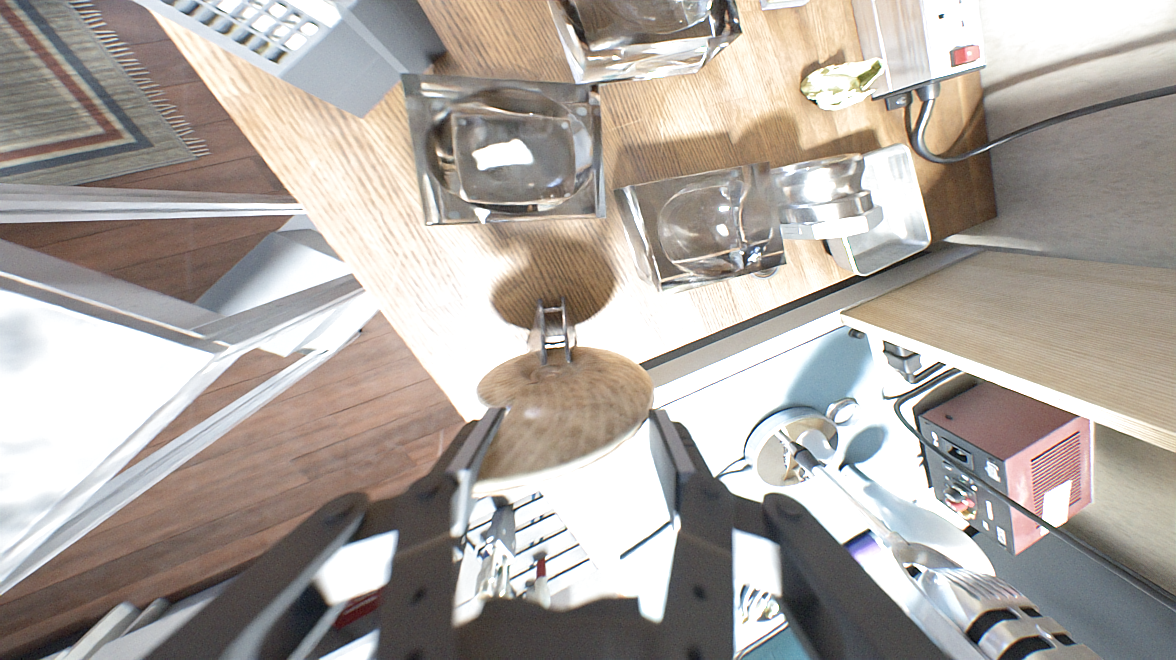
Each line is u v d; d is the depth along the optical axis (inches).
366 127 6.95
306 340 25.03
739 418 10.95
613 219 8.71
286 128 6.61
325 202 6.99
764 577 2.60
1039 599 13.23
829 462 11.62
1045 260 11.04
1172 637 11.57
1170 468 11.92
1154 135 8.89
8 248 9.19
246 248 30.26
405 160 7.24
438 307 7.95
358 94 6.24
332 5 4.65
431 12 6.90
